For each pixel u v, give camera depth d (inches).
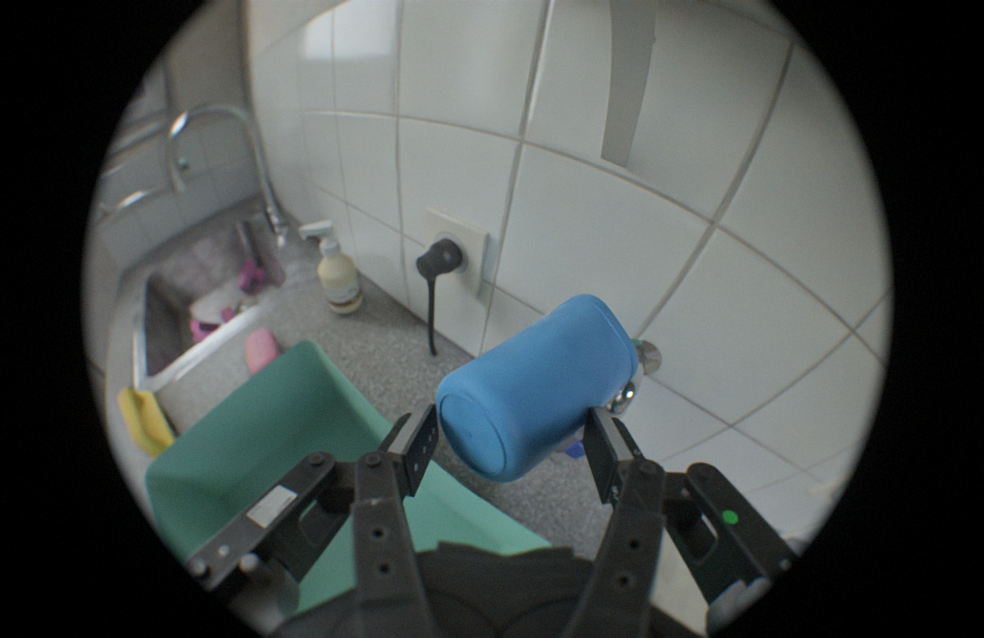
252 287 24.59
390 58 7.59
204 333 17.70
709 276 5.72
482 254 10.20
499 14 4.96
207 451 6.13
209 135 18.49
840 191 2.40
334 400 11.88
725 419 7.14
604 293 8.15
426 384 13.67
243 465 7.73
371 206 13.57
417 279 14.53
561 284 9.02
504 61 5.83
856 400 3.07
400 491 2.76
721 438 7.57
